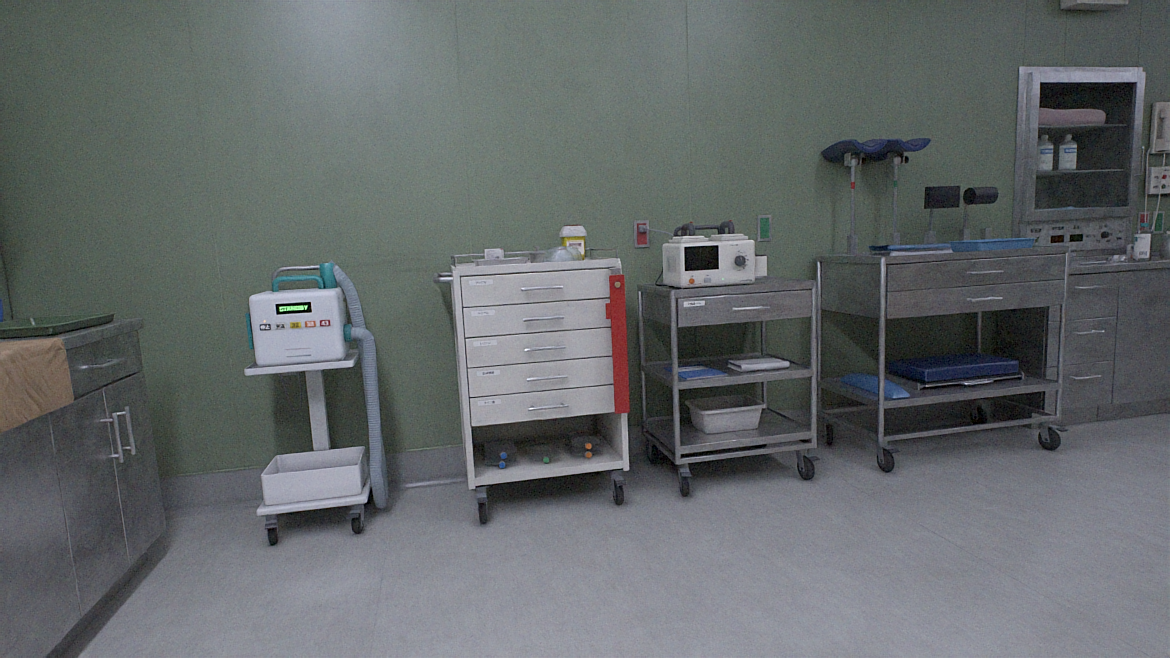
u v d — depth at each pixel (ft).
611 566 7.182
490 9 9.256
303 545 8.060
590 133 9.760
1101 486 8.660
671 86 9.922
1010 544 7.240
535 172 9.665
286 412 9.367
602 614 6.276
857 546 7.362
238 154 8.829
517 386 8.278
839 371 11.118
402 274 9.455
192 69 8.593
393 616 6.414
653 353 10.394
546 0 9.396
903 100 10.737
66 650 6.113
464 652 5.795
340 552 7.826
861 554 7.179
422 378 9.701
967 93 10.961
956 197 10.288
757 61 10.149
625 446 8.685
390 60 9.071
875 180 10.813
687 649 5.686
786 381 10.937
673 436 9.444
